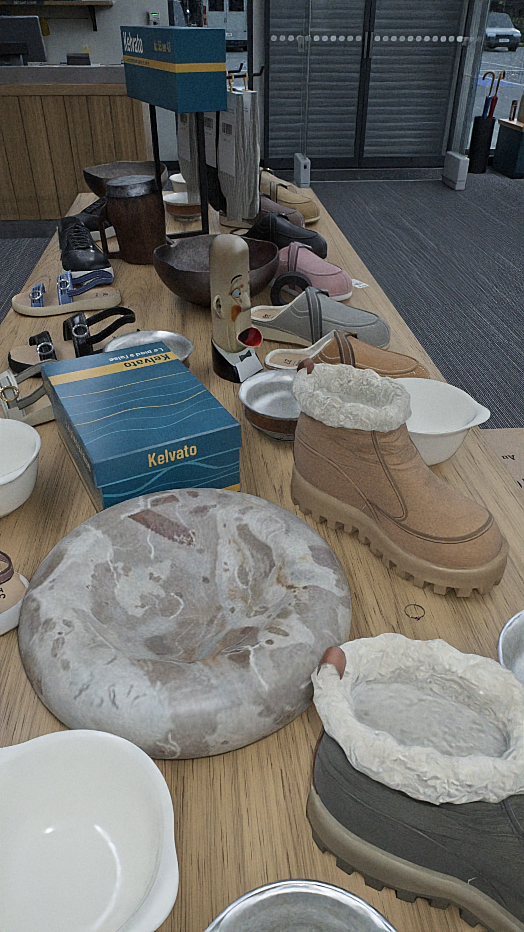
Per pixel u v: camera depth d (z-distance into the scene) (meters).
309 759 0.512
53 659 0.504
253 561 0.623
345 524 0.720
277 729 0.501
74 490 0.798
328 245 1.643
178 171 6.359
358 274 1.462
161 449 0.691
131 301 1.318
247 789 0.492
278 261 1.250
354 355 0.955
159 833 0.408
